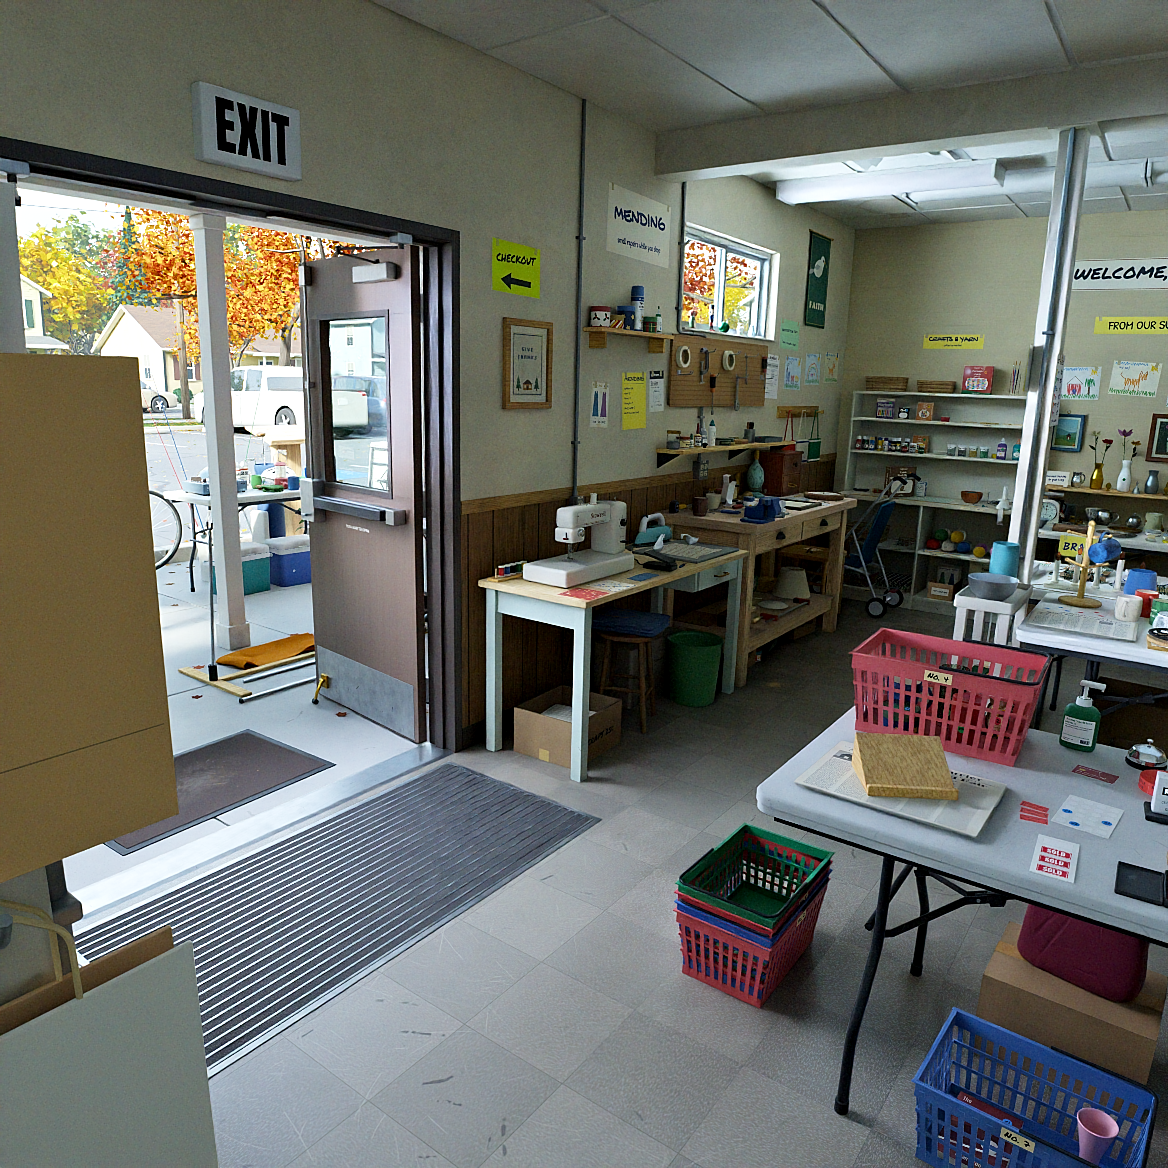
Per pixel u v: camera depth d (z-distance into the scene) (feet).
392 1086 6.215
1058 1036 6.209
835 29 9.289
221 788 10.676
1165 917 4.391
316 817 10.081
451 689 11.775
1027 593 10.603
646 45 9.943
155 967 1.697
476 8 9.032
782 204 17.529
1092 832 5.258
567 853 9.464
